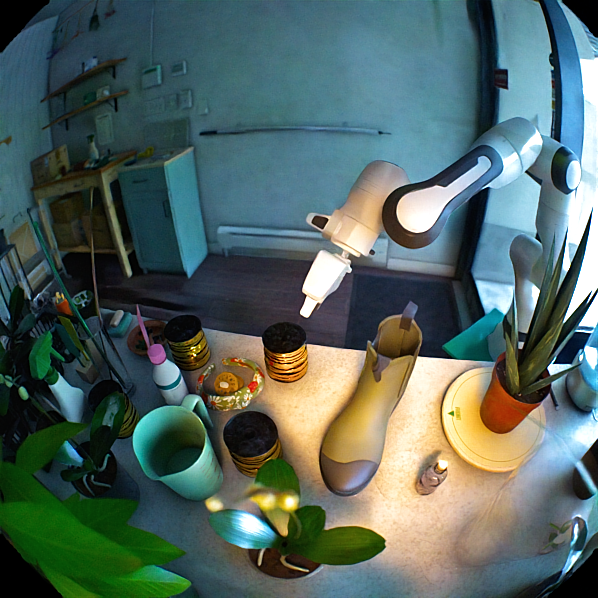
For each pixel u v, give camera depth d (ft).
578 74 1.627
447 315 6.291
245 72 5.558
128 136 6.794
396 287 7.062
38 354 1.328
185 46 5.233
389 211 1.618
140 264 7.525
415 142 5.826
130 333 2.498
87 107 5.780
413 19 4.176
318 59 5.177
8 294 6.411
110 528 0.534
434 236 1.582
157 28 4.893
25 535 0.187
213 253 8.427
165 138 6.611
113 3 4.128
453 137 5.541
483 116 4.914
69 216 7.336
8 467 0.383
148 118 6.445
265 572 0.957
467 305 6.520
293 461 1.743
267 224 7.657
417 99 5.271
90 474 1.196
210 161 6.943
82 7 3.611
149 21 4.738
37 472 1.359
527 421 1.674
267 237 7.593
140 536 0.641
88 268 8.200
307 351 2.231
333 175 6.646
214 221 7.883
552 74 2.179
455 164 1.540
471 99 4.933
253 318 6.426
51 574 0.192
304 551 0.984
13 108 4.566
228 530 0.946
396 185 1.869
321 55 5.111
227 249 8.301
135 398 2.059
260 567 0.979
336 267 1.801
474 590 0.874
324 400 2.092
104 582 0.450
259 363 2.354
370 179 1.869
